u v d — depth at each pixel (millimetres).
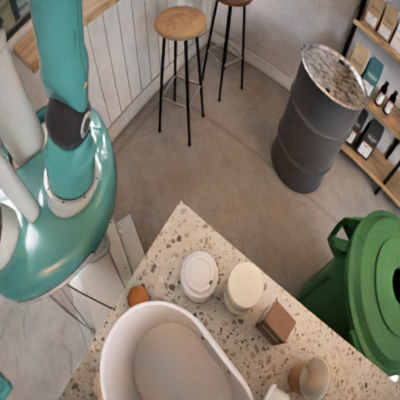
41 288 480
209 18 2153
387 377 474
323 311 988
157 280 553
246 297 464
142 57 1647
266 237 1598
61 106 384
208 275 521
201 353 495
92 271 1206
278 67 2105
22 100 484
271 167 1810
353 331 713
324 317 973
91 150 500
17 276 461
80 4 265
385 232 830
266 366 495
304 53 1231
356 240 837
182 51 2061
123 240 1354
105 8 851
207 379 475
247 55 2218
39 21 230
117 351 354
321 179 1685
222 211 1645
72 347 1229
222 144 1853
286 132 1539
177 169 1741
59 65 302
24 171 567
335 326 878
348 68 1279
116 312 516
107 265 1228
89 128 466
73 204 507
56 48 276
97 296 1161
